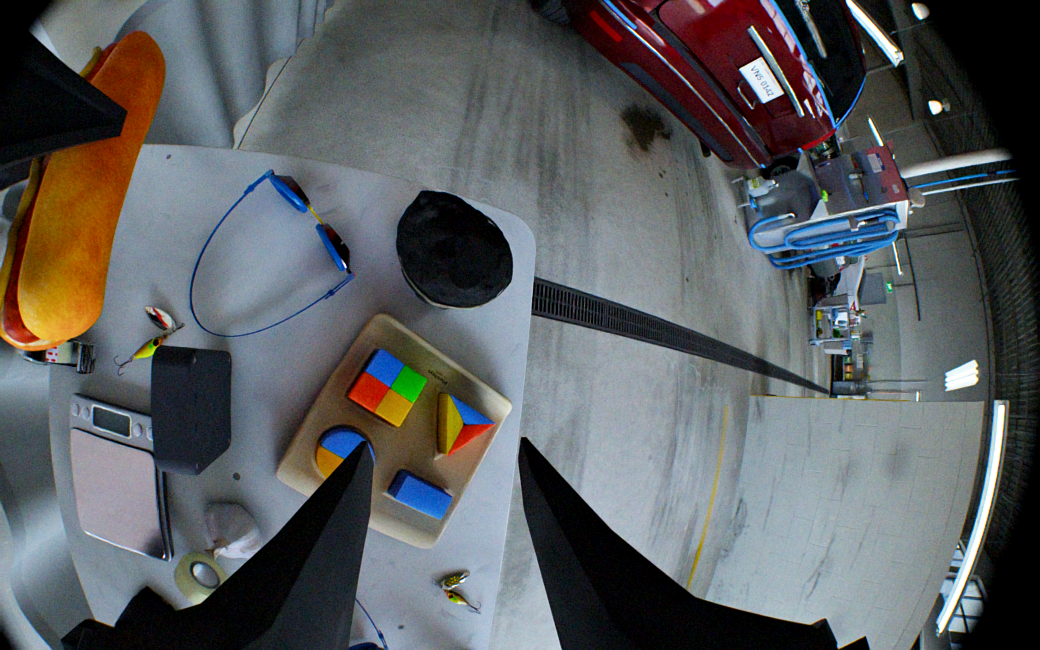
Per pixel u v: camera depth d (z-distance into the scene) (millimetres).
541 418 1268
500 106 1241
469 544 330
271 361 253
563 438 1316
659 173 1776
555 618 63
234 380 236
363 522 76
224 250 231
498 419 340
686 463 1777
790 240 2297
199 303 221
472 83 1181
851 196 1443
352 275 269
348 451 244
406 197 312
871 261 5134
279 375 256
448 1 1132
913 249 3657
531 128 1311
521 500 1219
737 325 2199
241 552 193
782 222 2146
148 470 176
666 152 1862
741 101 1085
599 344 1421
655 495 1624
